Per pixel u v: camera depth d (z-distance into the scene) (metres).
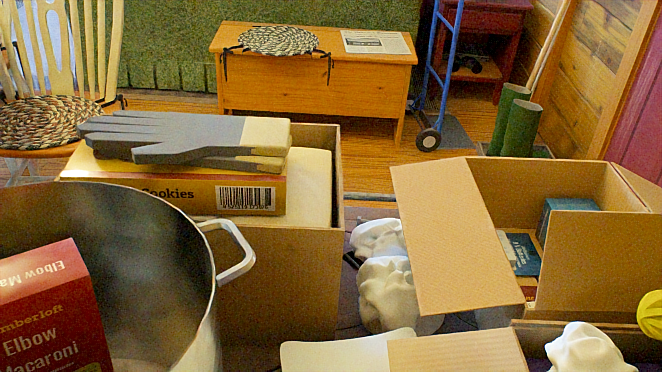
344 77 2.492
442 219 0.703
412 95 2.917
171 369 0.353
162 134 0.604
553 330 0.535
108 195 0.519
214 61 2.964
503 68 3.092
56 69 1.904
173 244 0.520
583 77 2.447
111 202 0.523
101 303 0.601
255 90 2.527
